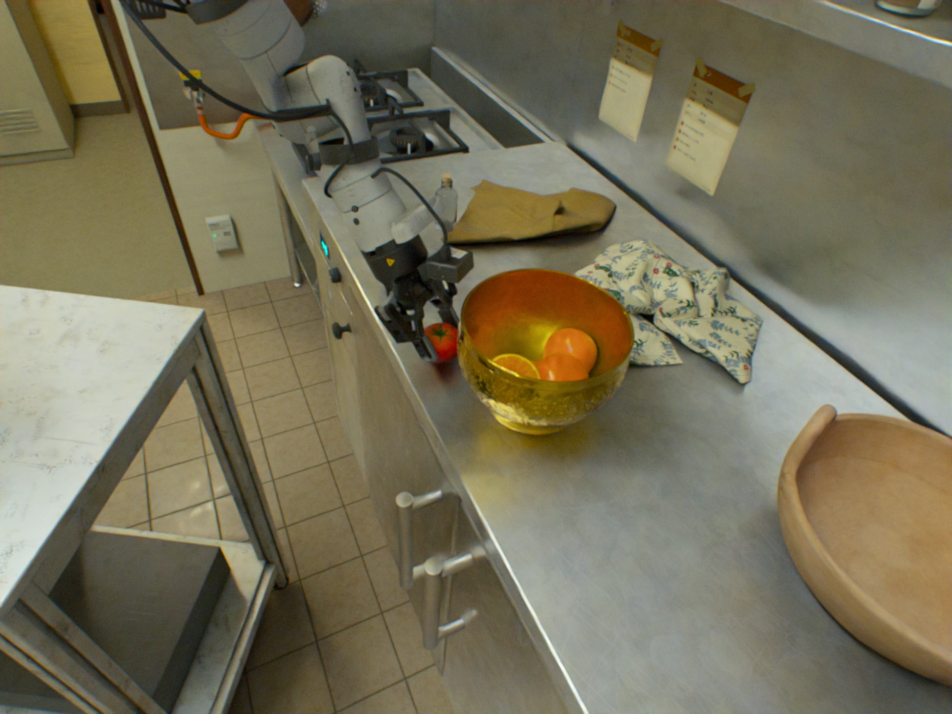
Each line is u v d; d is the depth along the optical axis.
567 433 0.725
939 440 0.625
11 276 2.087
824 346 0.886
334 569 1.394
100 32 2.844
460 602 0.824
